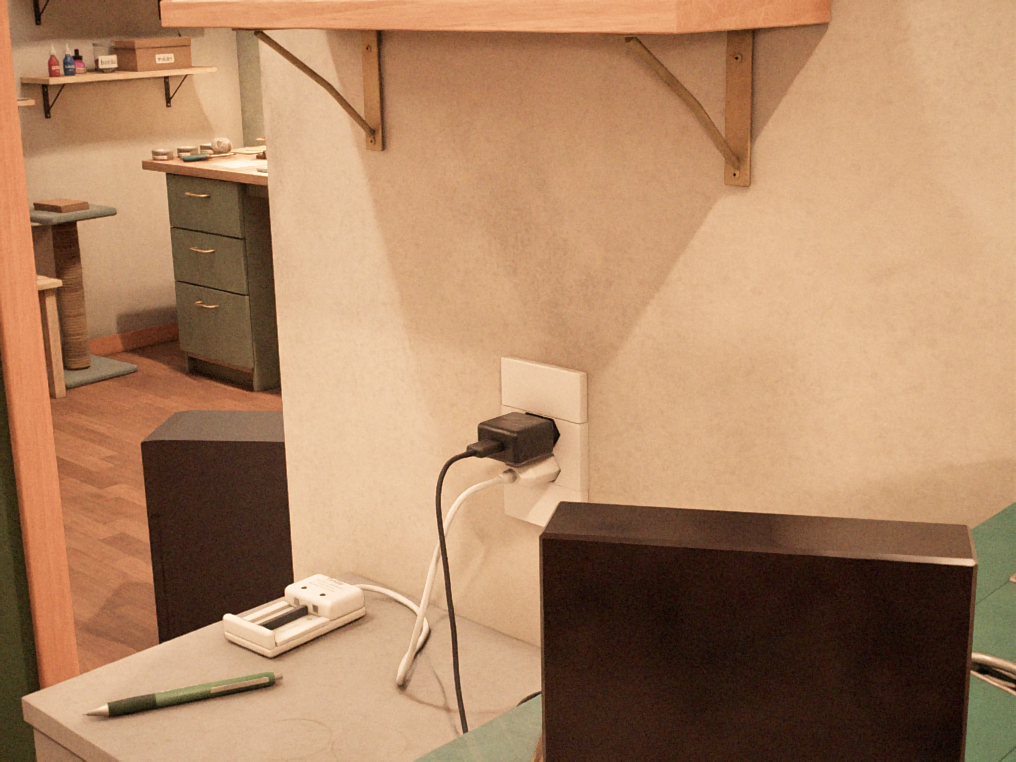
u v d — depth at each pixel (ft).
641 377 3.178
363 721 3.240
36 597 6.971
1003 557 2.022
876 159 2.674
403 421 3.774
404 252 3.635
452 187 3.467
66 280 16.777
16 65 16.644
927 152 2.601
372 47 3.536
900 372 2.731
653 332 3.128
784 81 2.775
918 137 2.607
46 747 3.368
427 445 3.727
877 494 2.821
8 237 6.558
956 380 2.654
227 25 3.178
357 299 3.801
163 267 18.499
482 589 3.693
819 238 2.793
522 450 3.259
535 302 3.354
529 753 2.000
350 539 4.039
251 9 3.108
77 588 11.112
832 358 2.828
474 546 3.680
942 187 2.595
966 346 2.626
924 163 2.609
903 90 2.608
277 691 3.386
